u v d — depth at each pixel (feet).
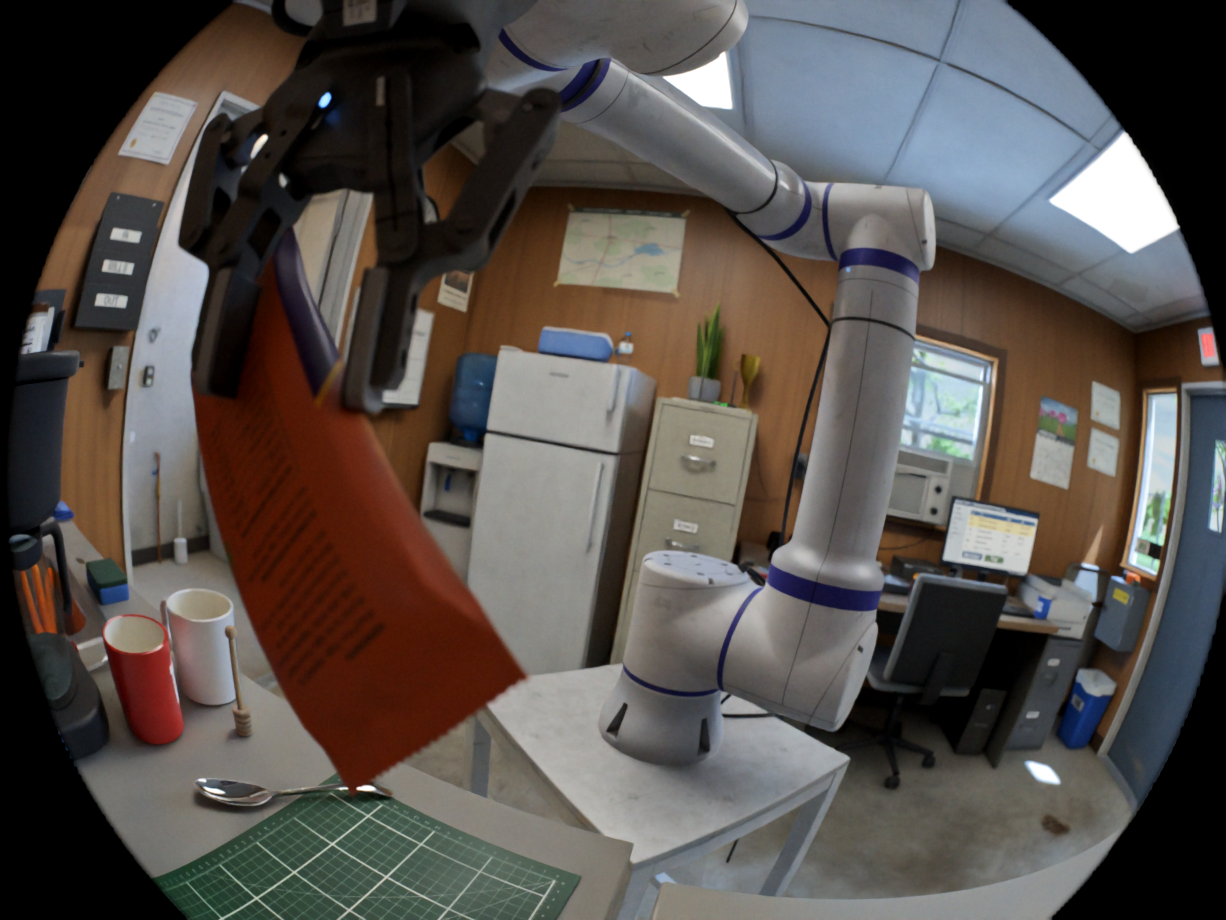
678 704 2.501
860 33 3.350
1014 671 6.661
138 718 0.929
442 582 0.404
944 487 7.898
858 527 2.114
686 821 2.034
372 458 0.442
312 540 0.409
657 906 1.000
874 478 2.102
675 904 1.010
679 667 2.480
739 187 1.843
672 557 2.752
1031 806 4.871
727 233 8.604
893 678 5.917
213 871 0.651
